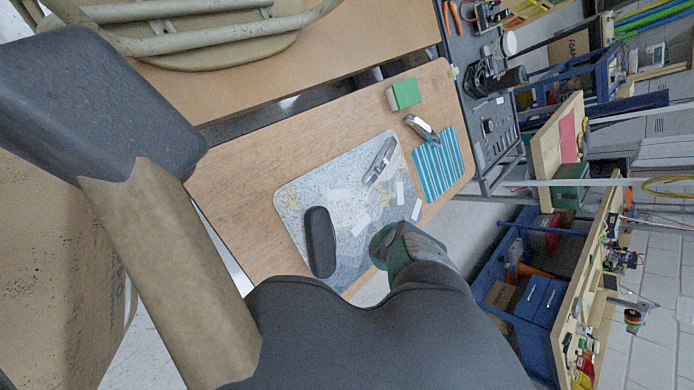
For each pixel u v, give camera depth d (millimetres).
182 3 334
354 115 541
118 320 317
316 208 450
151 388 931
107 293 276
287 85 468
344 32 541
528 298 1700
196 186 368
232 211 399
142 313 908
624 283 2195
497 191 2636
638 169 1040
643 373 1651
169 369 962
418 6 686
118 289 311
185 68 360
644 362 1695
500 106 1020
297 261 470
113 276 294
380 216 594
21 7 414
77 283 208
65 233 194
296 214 463
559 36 2279
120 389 880
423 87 680
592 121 1597
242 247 410
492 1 880
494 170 2578
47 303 186
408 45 667
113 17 297
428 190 703
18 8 415
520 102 2333
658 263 2231
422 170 684
